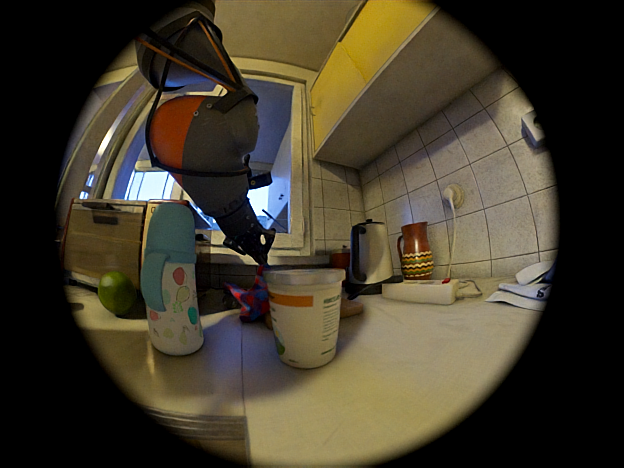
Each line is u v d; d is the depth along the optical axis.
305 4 0.440
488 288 0.182
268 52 0.861
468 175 0.326
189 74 0.124
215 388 0.068
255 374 0.100
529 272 0.107
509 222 0.200
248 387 0.079
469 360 0.058
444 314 0.169
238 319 0.244
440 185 0.438
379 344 0.146
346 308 0.269
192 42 0.082
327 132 0.659
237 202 0.237
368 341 0.160
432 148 0.452
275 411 0.057
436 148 0.434
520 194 0.165
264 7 0.435
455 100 0.302
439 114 0.386
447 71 0.217
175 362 0.081
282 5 0.438
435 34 0.130
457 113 0.313
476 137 0.272
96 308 0.083
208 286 0.373
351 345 0.157
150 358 0.068
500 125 0.182
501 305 0.103
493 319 0.089
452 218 0.394
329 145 0.690
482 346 0.063
